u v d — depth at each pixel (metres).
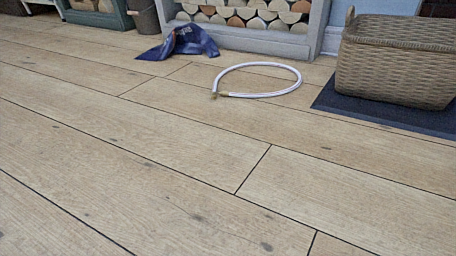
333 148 0.628
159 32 1.476
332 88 0.860
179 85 0.933
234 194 0.526
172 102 0.834
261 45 1.131
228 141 0.662
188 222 0.473
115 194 0.532
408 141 0.641
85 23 1.660
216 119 0.746
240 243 0.437
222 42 1.221
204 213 0.488
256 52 1.164
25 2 1.898
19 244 0.448
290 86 0.900
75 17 1.673
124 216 0.488
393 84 0.720
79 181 0.564
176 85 0.933
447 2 1.178
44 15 1.982
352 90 0.791
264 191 0.527
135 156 0.626
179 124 0.731
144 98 0.861
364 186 0.530
